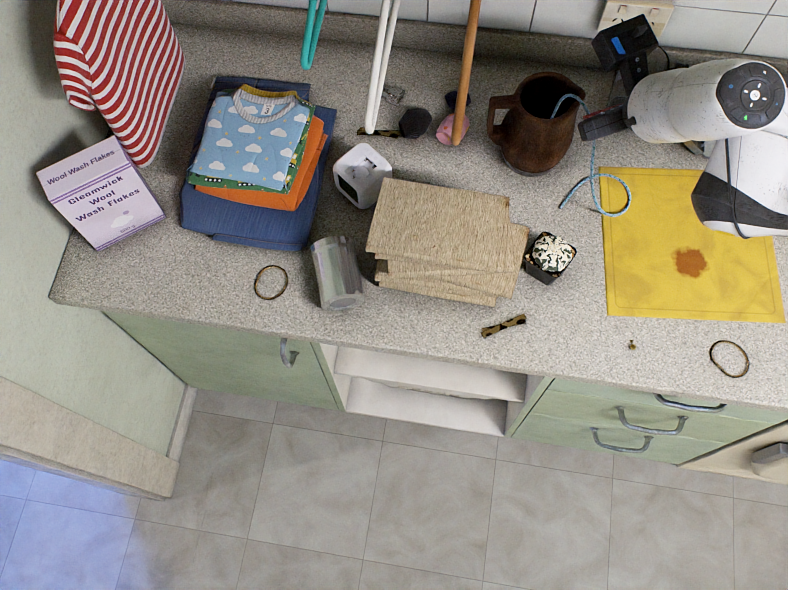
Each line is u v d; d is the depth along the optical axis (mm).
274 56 1489
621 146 1376
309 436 2114
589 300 1263
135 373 1740
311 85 1458
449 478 2053
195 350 1656
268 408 2150
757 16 1270
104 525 2043
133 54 1218
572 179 1354
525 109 1333
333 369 1673
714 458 1827
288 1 1429
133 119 1244
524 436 1937
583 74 1442
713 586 1922
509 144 1292
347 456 2088
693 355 1219
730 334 1230
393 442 2097
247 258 1320
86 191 1181
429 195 1147
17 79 1138
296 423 2130
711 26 1308
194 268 1317
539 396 1527
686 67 865
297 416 2137
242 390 1994
